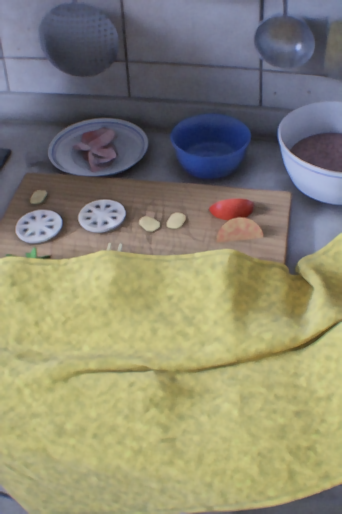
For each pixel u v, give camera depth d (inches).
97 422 31.62
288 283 36.64
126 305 35.12
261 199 41.03
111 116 47.68
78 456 30.84
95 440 31.06
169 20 43.19
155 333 34.50
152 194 41.70
